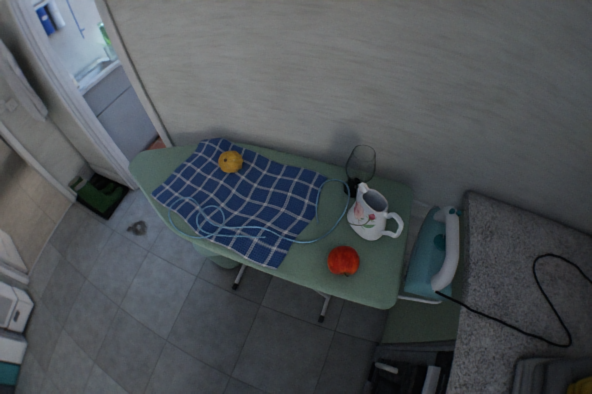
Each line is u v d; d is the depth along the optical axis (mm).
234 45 493
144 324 1200
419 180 656
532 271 456
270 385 1049
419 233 579
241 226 587
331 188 649
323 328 1218
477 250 502
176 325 1213
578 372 198
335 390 1029
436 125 494
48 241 1488
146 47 551
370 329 1203
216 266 1423
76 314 1178
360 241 563
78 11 1102
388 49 398
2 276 985
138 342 1134
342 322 1233
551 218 534
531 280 443
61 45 1115
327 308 1279
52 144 1361
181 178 683
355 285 506
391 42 384
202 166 706
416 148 570
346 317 1247
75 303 1221
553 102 311
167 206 627
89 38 1332
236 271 1406
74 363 982
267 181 666
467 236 537
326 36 418
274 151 730
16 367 789
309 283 514
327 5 363
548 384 221
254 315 1262
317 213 608
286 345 1170
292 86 549
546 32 227
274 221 597
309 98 564
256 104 634
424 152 570
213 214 611
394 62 415
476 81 371
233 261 1326
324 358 1127
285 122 658
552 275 440
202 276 1386
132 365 1049
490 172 526
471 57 340
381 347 1025
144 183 679
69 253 1437
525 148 424
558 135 353
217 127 771
